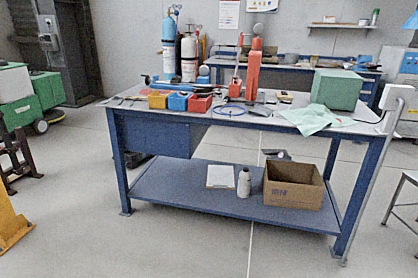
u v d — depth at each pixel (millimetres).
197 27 3519
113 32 3828
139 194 1736
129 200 1789
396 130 2930
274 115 1345
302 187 1568
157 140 1532
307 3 3107
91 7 3742
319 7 3096
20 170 2025
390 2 2920
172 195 1736
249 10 3275
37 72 3122
